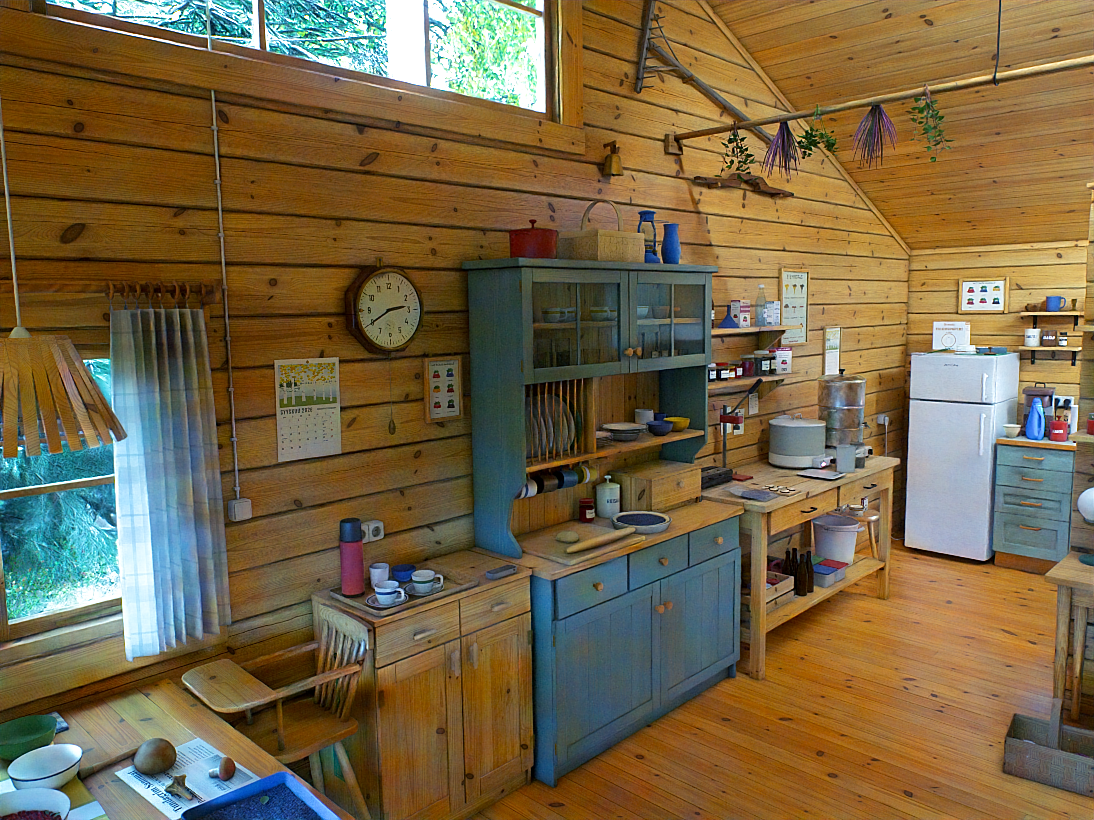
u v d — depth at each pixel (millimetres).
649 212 3781
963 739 3492
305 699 2911
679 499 3950
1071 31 3862
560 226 3658
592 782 3221
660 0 4054
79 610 2412
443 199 3187
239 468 2677
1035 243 5840
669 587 3605
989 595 5184
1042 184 5130
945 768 3278
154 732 2201
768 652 4393
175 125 2459
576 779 3243
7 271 2181
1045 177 5049
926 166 5262
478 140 3290
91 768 1999
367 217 2952
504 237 3426
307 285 2803
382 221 3007
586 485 3864
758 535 3988
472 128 3238
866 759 3351
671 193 4218
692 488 4022
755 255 4839
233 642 2705
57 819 1727
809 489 4260
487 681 2991
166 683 2490
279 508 2788
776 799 3092
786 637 4584
